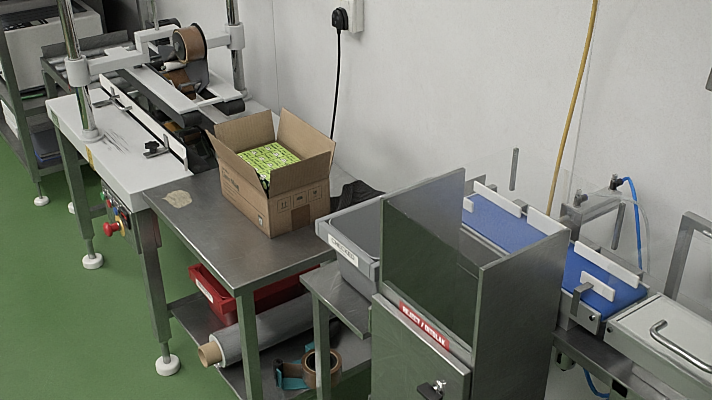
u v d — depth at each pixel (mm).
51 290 2632
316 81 2229
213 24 2694
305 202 1789
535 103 1543
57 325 2479
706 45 1207
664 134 1318
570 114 1401
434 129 1840
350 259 1485
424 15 1742
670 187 1341
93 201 3121
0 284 2664
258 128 1927
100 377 2279
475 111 1699
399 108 1931
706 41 1205
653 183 1368
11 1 3210
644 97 1328
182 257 2787
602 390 1638
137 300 2582
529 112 1564
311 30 2165
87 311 2536
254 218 1813
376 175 2116
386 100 1967
